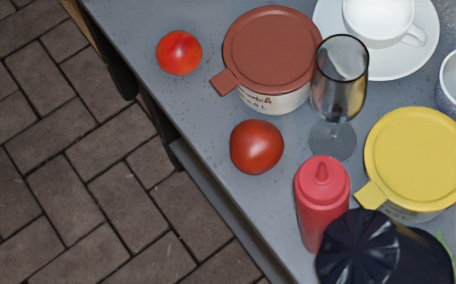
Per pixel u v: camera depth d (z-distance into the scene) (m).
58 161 1.750
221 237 1.653
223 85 0.830
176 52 0.897
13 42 1.921
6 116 1.812
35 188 1.717
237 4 0.989
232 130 0.854
